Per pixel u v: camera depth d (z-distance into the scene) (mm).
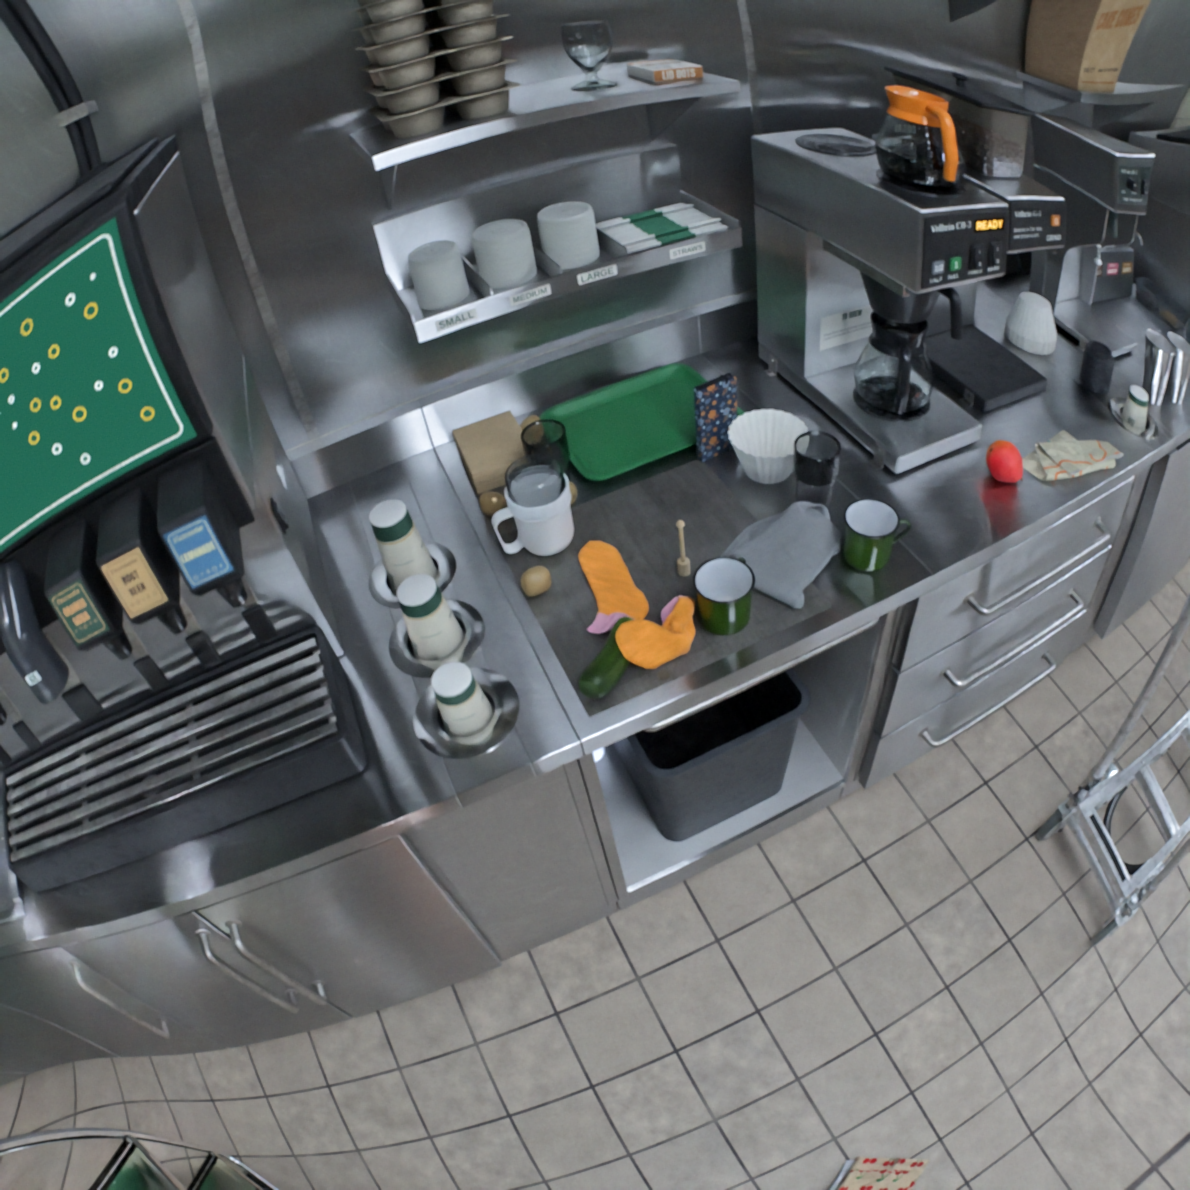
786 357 1546
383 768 1094
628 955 1741
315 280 1286
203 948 1062
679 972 1696
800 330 1452
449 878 1317
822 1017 1563
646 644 1141
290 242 1215
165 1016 1259
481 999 1701
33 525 751
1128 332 1678
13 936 889
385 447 1541
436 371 1520
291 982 1201
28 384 630
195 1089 1490
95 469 755
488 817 1232
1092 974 1422
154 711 1102
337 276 1300
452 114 1063
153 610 817
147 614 817
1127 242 1401
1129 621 2133
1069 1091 1187
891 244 1082
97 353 663
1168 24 1461
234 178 1079
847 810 1910
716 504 1368
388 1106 1512
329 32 945
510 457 1453
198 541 797
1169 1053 1166
